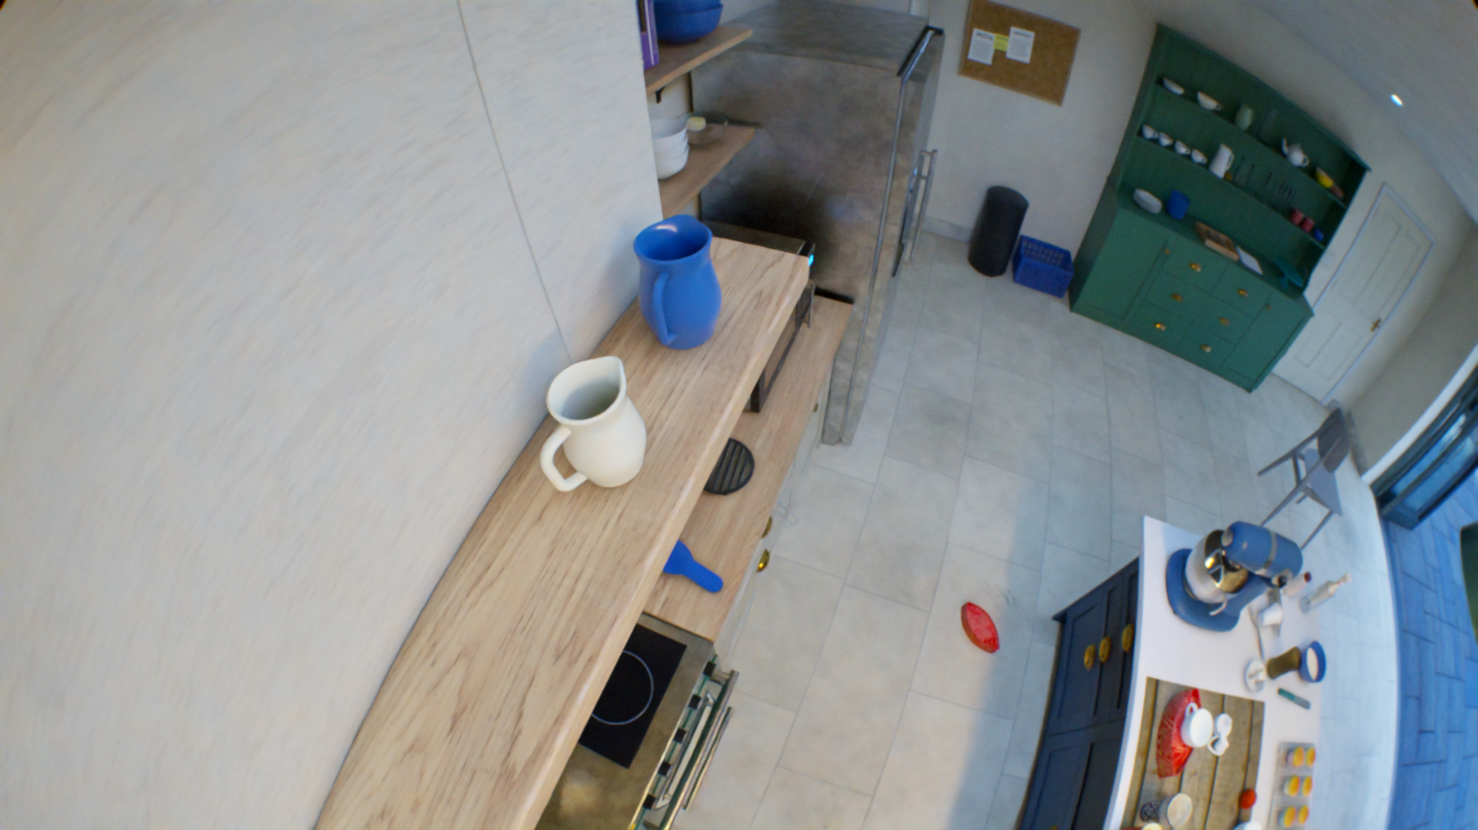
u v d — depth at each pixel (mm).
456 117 241
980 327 3037
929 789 1657
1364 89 851
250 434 181
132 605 115
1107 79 2152
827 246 1689
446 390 317
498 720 295
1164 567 1197
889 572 2192
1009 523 2290
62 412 75
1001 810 1567
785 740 1812
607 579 354
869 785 1690
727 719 1637
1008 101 2605
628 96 386
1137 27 1787
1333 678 1462
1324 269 1977
